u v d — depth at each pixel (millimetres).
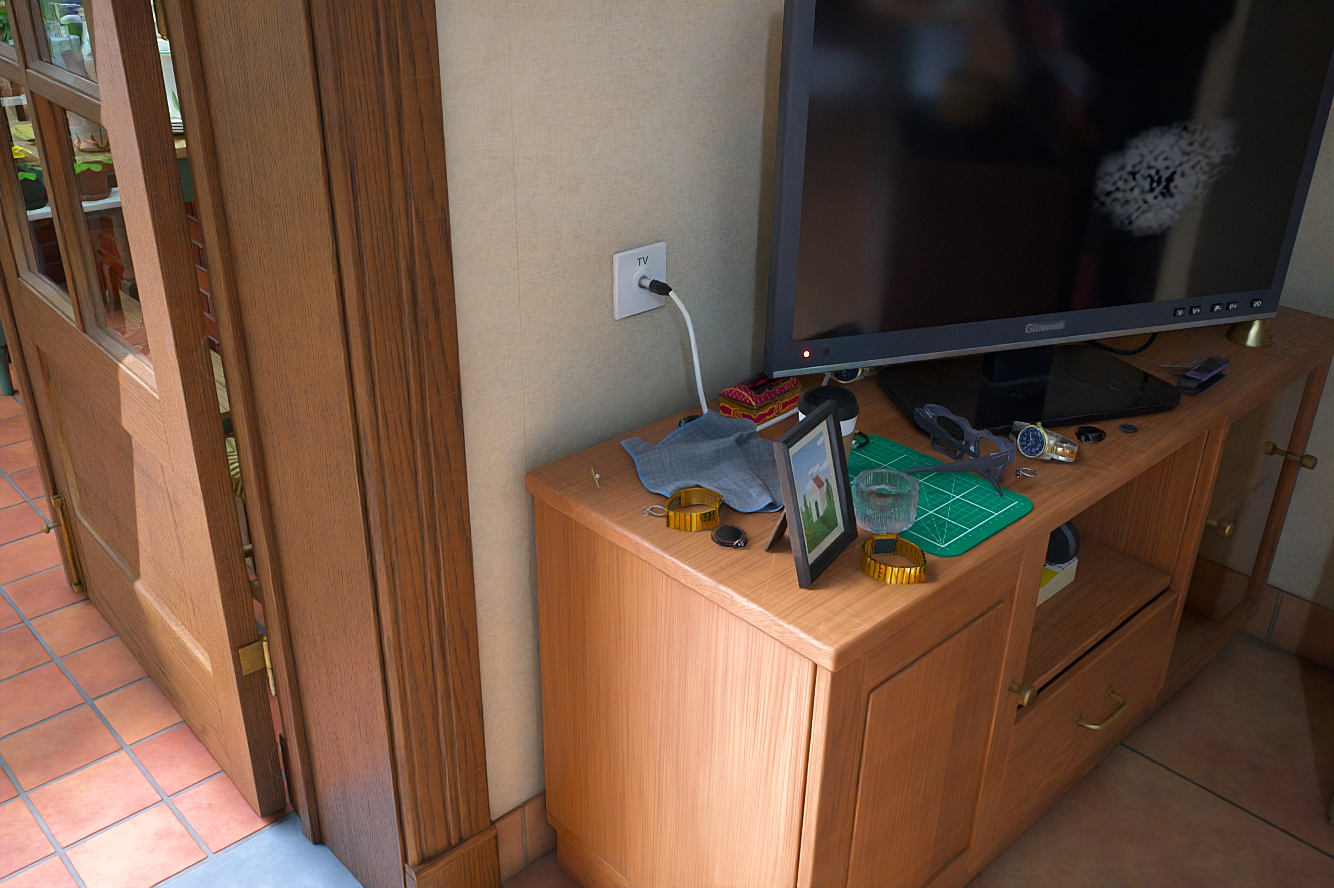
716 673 1225
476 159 1194
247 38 1110
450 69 1139
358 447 1216
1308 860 1680
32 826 1695
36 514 2464
